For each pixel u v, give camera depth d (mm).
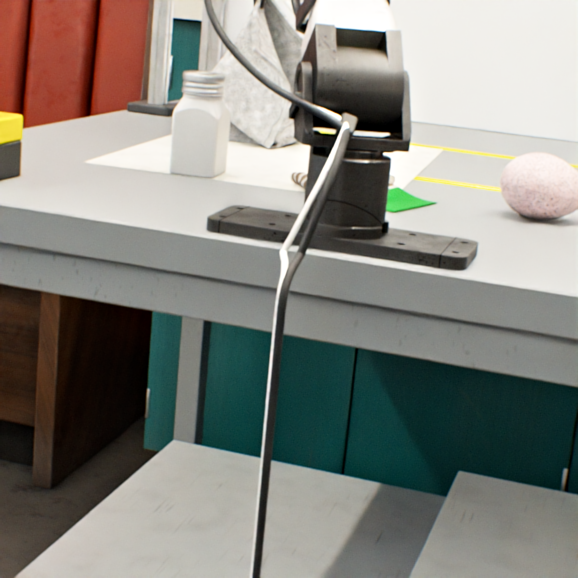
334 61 882
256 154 1316
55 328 2185
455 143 1575
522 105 1727
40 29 2615
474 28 1724
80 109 2620
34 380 2267
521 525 1425
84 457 2389
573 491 2020
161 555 1568
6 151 1035
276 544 1628
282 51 1374
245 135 1403
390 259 876
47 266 959
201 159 1136
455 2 1725
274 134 1349
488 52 1726
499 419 2030
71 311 2225
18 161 1058
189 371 1918
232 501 1746
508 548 1362
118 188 1053
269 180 1161
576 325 834
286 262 799
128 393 2564
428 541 1361
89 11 2587
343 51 892
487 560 1329
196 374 1915
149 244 917
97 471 2361
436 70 1752
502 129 1742
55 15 2602
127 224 920
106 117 1505
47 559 1530
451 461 2069
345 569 1577
